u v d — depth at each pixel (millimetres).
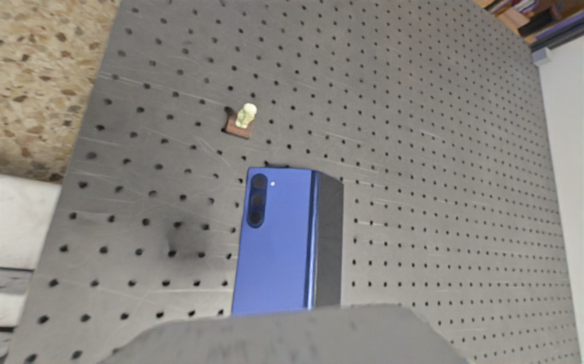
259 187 242
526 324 413
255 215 236
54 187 461
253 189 243
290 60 298
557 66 582
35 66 773
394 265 314
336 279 262
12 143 721
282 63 293
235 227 238
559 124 560
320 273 232
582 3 1339
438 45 441
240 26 277
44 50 790
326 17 336
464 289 362
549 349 430
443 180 384
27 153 731
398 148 353
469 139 433
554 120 570
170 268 210
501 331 382
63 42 815
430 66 420
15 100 739
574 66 555
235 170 247
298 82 298
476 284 376
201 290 217
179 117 233
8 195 429
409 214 340
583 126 525
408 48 402
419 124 382
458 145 416
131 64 223
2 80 734
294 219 232
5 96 731
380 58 369
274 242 230
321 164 292
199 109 242
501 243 422
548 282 465
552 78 587
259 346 56
